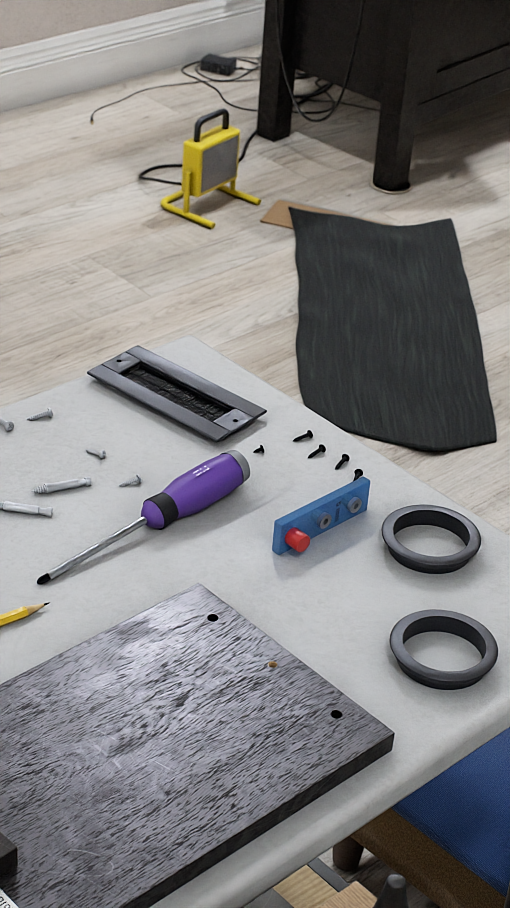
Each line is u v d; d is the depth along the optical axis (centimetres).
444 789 167.3
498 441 269.5
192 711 103.6
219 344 289.5
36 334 288.3
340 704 105.0
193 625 110.5
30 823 95.1
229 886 94.4
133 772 99.0
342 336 293.6
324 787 100.2
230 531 122.1
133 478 126.2
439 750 104.7
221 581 117.1
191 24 394.1
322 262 316.6
